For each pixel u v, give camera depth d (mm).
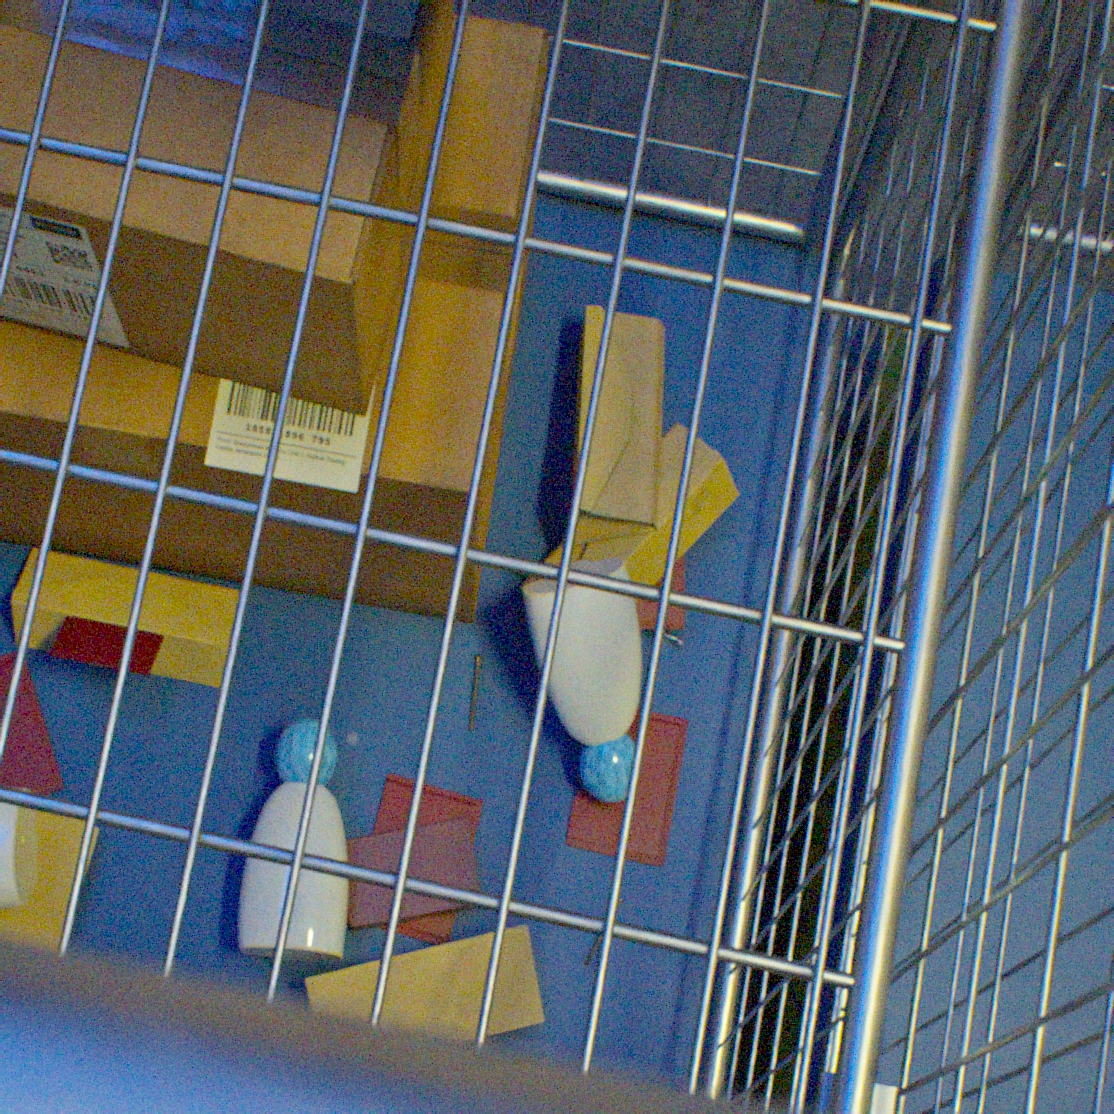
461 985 1535
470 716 1602
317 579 1580
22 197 844
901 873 796
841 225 1621
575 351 1654
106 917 1580
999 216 842
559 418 1644
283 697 1608
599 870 1583
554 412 1645
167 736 1603
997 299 1658
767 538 1626
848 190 1861
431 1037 98
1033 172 920
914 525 1606
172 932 793
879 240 1452
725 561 1623
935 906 1576
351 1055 93
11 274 1306
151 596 1592
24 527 1589
